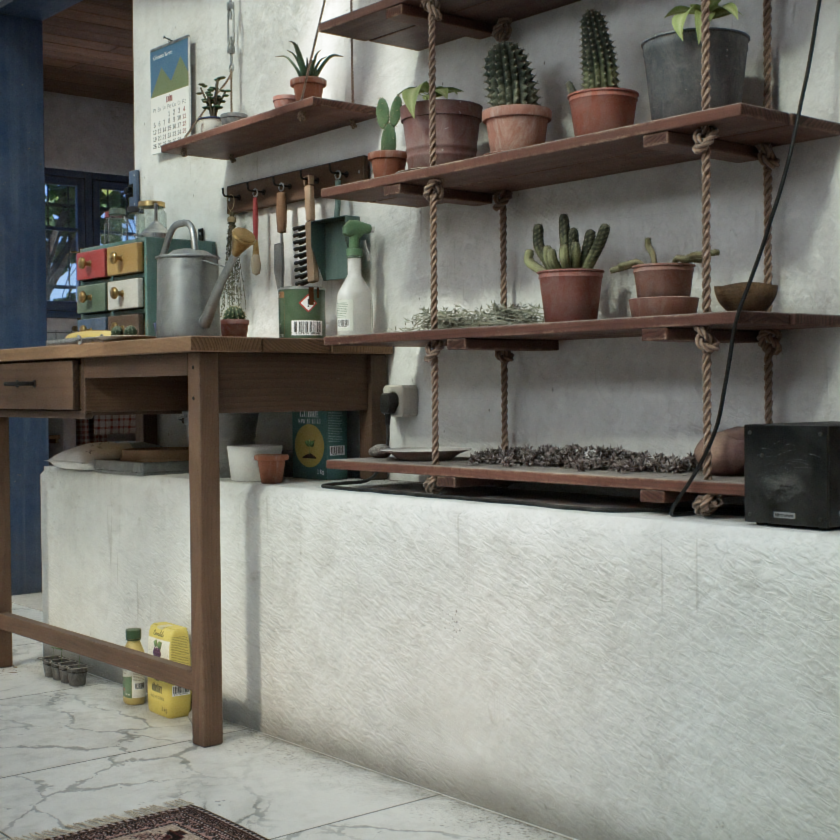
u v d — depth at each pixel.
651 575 1.933
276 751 2.578
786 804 1.768
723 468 2.021
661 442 2.322
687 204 2.267
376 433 2.872
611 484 2.074
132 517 3.131
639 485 2.031
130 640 2.977
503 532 2.166
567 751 2.071
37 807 2.242
